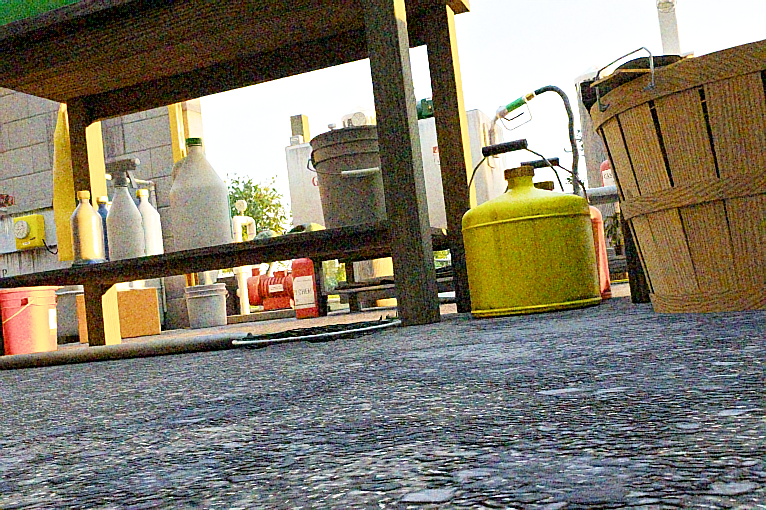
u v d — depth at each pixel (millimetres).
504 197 1488
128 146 5135
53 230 4271
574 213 1443
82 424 531
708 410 332
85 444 437
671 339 660
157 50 2070
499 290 1445
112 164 1944
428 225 1568
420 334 1173
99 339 2358
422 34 2014
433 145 3490
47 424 554
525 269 1421
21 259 4353
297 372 750
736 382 397
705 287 943
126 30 1804
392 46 1540
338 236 1584
